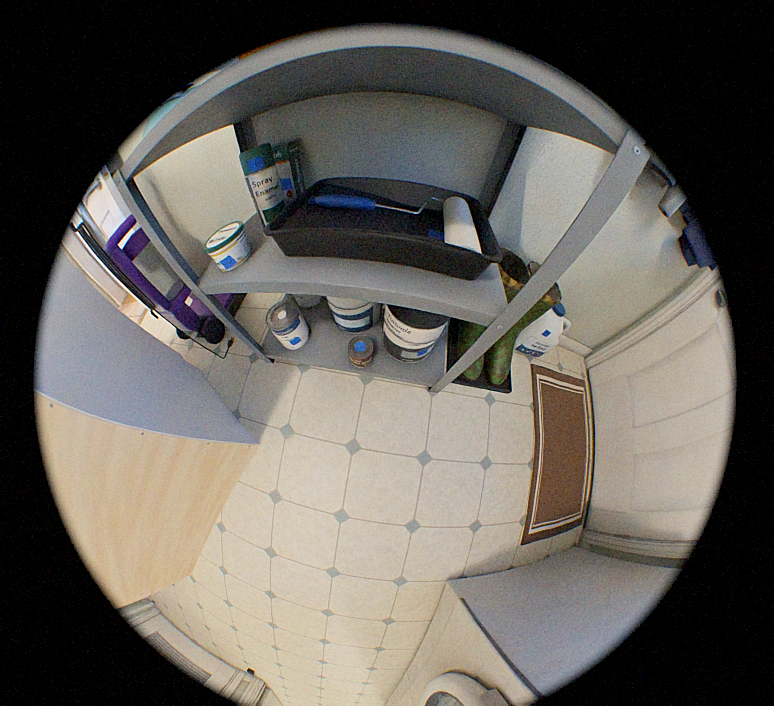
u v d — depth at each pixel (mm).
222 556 402
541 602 201
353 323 582
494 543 498
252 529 470
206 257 564
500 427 637
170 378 348
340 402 636
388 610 400
